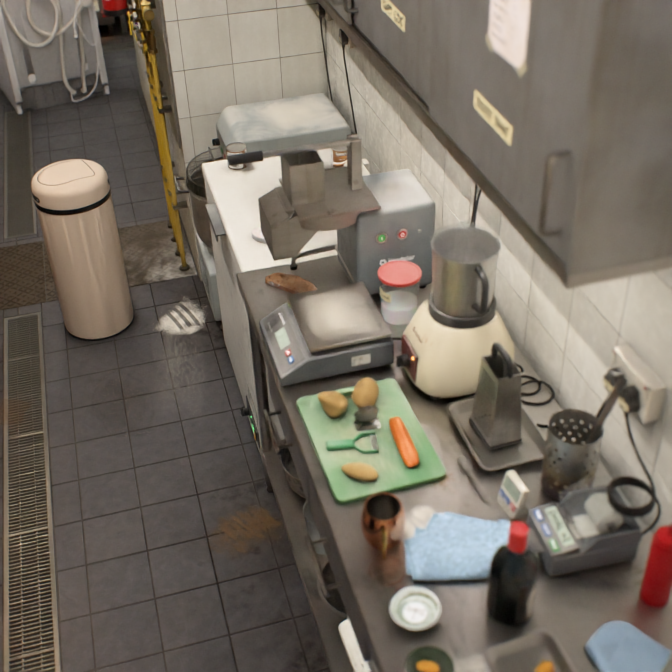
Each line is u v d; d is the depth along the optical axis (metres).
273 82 3.931
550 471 2.011
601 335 2.055
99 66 6.074
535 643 1.750
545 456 2.020
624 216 1.500
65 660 2.771
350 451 2.162
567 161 1.478
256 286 2.743
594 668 1.709
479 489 2.067
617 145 1.417
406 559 1.909
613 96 1.366
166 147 4.087
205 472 3.379
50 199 3.638
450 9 1.825
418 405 2.302
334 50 3.794
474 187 2.611
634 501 2.049
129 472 3.390
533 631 1.752
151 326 4.105
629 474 2.048
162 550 3.096
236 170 3.396
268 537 3.129
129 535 3.152
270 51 3.853
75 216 3.681
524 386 2.348
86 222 3.713
